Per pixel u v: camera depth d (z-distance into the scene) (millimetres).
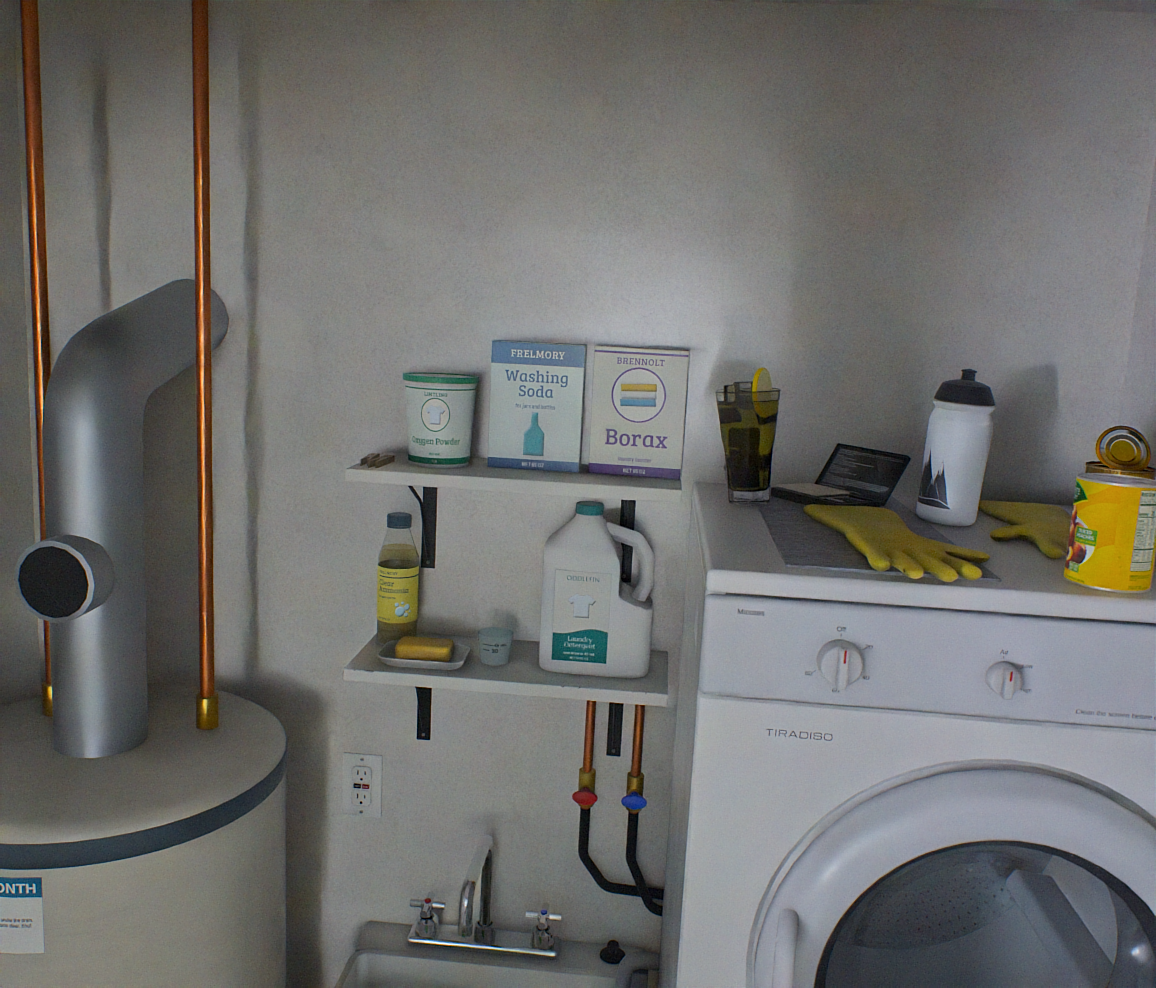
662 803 1711
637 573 1651
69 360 1339
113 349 1357
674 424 1501
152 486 1700
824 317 1560
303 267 1618
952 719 960
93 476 1332
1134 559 944
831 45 1497
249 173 1602
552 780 1721
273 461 1674
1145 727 942
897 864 945
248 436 1671
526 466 1534
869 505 1296
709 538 1097
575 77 1536
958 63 1486
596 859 1738
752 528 1164
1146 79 1468
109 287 1651
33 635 1747
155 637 1743
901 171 1517
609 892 1707
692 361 1589
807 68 1505
